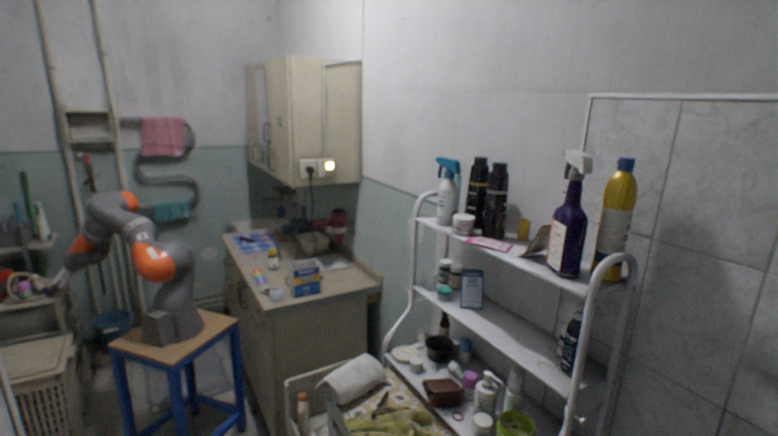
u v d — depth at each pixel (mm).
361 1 1969
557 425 1195
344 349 2113
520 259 1065
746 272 788
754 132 754
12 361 1937
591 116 1022
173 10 2795
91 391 2555
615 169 985
